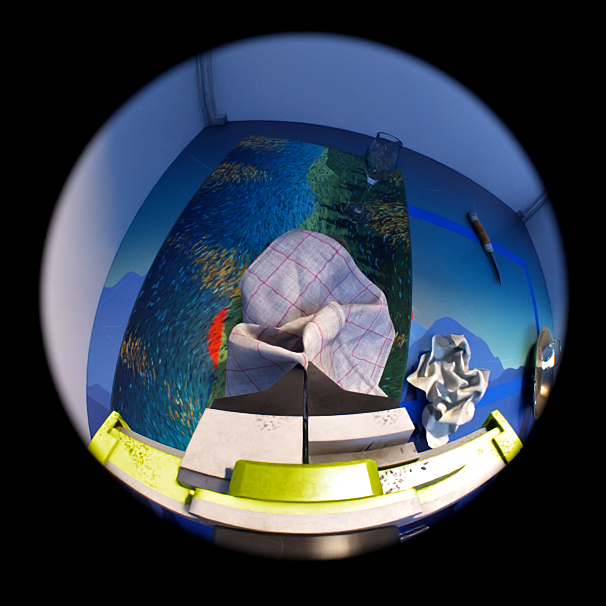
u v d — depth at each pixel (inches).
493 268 12.15
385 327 8.89
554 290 12.05
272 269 7.51
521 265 13.40
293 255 7.73
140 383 7.13
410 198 13.16
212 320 8.66
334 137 15.26
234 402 2.84
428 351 9.25
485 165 14.27
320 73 10.30
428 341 9.44
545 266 13.98
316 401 2.97
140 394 6.94
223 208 10.85
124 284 8.75
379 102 12.35
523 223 17.60
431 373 8.35
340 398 3.04
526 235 16.42
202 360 8.01
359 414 2.51
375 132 15.85
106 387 6.66
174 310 8.59
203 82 9.70
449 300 10.45
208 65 7.94
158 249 9.68
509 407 8.20
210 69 8.56
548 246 12.83
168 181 11.65
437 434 7.45
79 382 5.69
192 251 9.72
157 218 10.41
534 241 15.99
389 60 7.30
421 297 10.27
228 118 15.15
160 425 6.62
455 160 15.79
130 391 6.87
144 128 7.45
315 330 5.39
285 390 3.36
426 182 14.51
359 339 8.61
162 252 9.53
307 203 11.50
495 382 8.87
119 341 7.69
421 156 16.53
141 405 6.76
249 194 11.39
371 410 2.66
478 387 6.80
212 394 7.56
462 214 13.78
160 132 9.31
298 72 10.32
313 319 5.79
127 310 8.31
